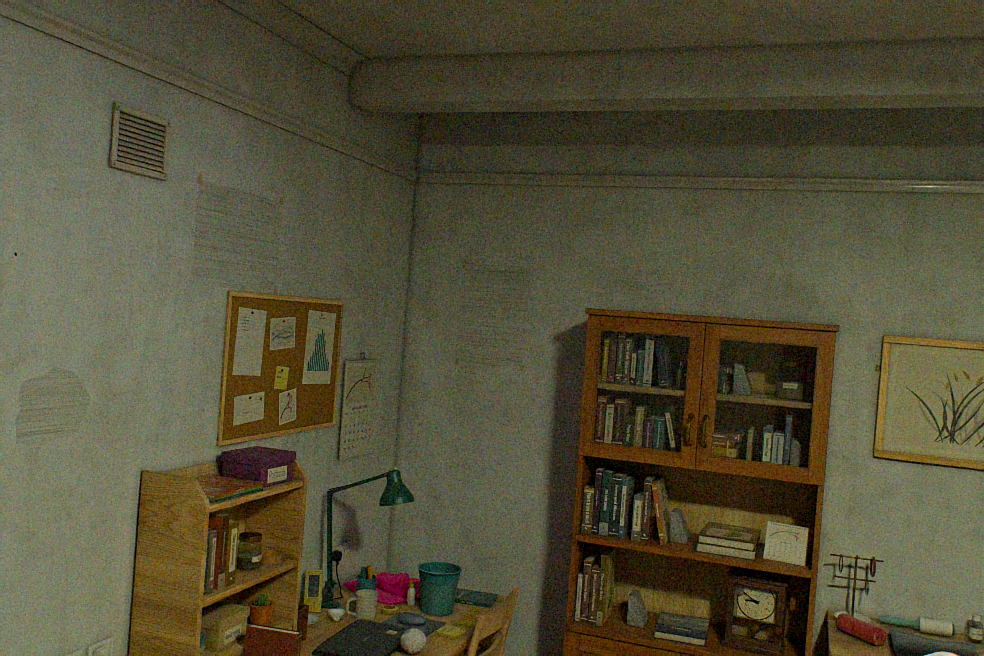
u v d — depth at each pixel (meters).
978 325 3.118
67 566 2.174
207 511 2.319
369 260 3.510
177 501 2.341
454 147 3.797
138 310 2.335
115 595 2.335
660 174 3.499
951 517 3.137
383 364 3.692
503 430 3.703
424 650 2.872
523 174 3.670
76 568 2.202
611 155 3.567
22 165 1.968
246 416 2.808
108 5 2.165
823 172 3.297
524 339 3.678
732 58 2.809
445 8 2.656
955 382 3.129
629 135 3.543
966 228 3.135
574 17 2.651
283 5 2.730
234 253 2.699
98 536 2.262
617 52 2.934
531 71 3.034
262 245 2.831
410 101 3.186
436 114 3.828
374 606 3.112
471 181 3.757
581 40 2.860
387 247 3.648
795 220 3.327
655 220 3.503
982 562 3.103
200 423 2.608
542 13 2.637
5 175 1.929
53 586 2.138
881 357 3.221
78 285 2.141
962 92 2.589
